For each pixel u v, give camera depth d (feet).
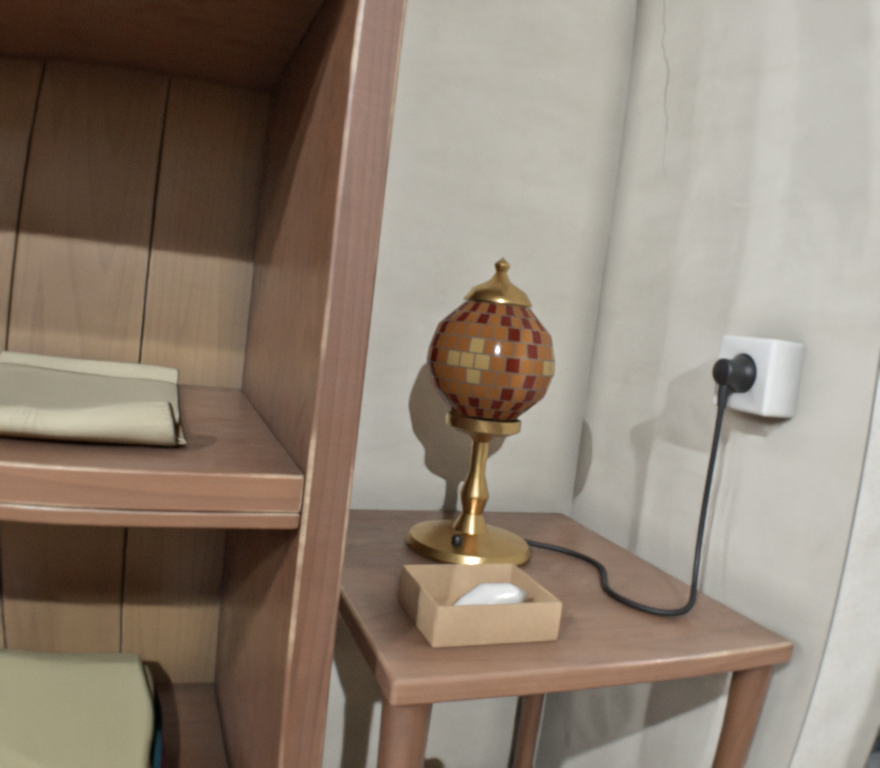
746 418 2.442
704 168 2.743
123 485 1.349
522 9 3.040
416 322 3.025
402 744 1.659
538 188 3.158
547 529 3.011
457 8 2.938
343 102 1.444
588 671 1.791
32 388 1.974
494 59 3.019
